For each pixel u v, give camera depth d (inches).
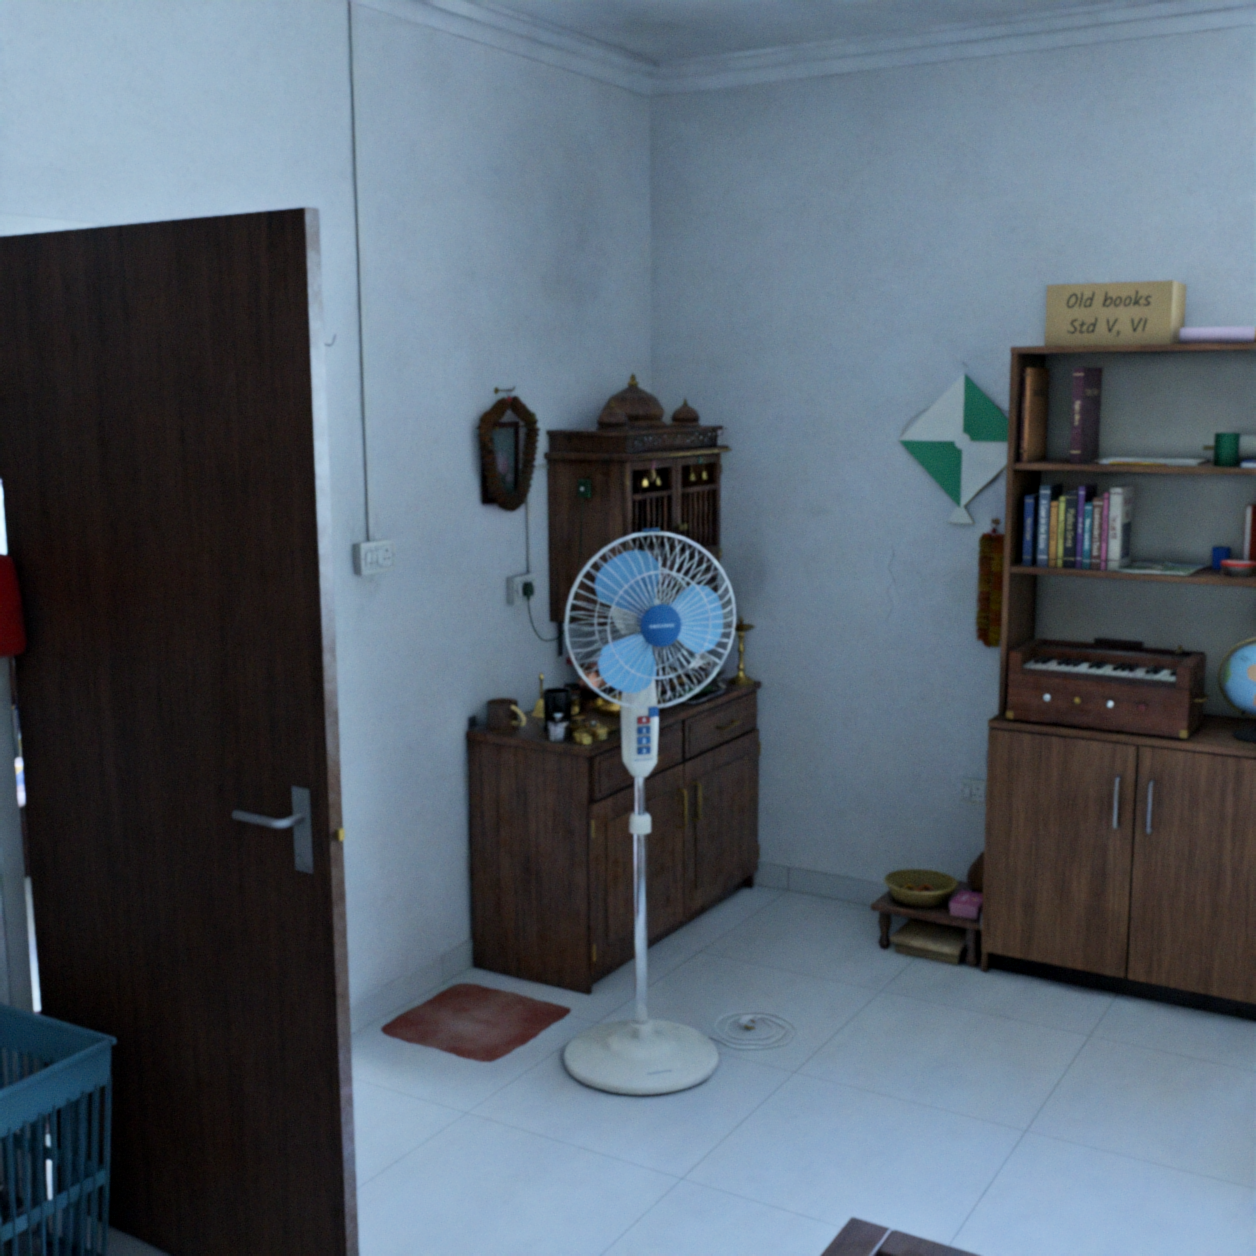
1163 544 172.74
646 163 199.47
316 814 103.41
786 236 191.69
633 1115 142.44
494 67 169.44
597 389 193.37
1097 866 166.52
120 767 114.49
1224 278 165.63
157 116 129.21
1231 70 162.30
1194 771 159.61
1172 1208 125.90
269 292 98.90
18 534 117.38
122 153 126.36
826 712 198.39
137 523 109.42
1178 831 161.38
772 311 194.18
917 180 181.86
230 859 109.00
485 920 176.58
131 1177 121.11
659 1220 124.61
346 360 152.16
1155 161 167.59
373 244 154.29
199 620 107.21
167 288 104.20
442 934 173.83
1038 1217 124.69
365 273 152.95
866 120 184.08
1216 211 165.08
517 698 183.25
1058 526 168.95
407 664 164.42
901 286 184.79
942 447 183.96
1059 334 165.18
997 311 179.11
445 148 163.09
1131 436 172.87
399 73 155.67
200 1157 115.82
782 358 194.40
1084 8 166.15
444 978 174.05
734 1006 167.06
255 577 103.43
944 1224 123.75
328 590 100.85
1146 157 168.02
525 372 179.28
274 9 139.93
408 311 159.90
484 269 170.75
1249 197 163.17
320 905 104.47
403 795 165.62
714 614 144.40
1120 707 163.24
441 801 171.67
